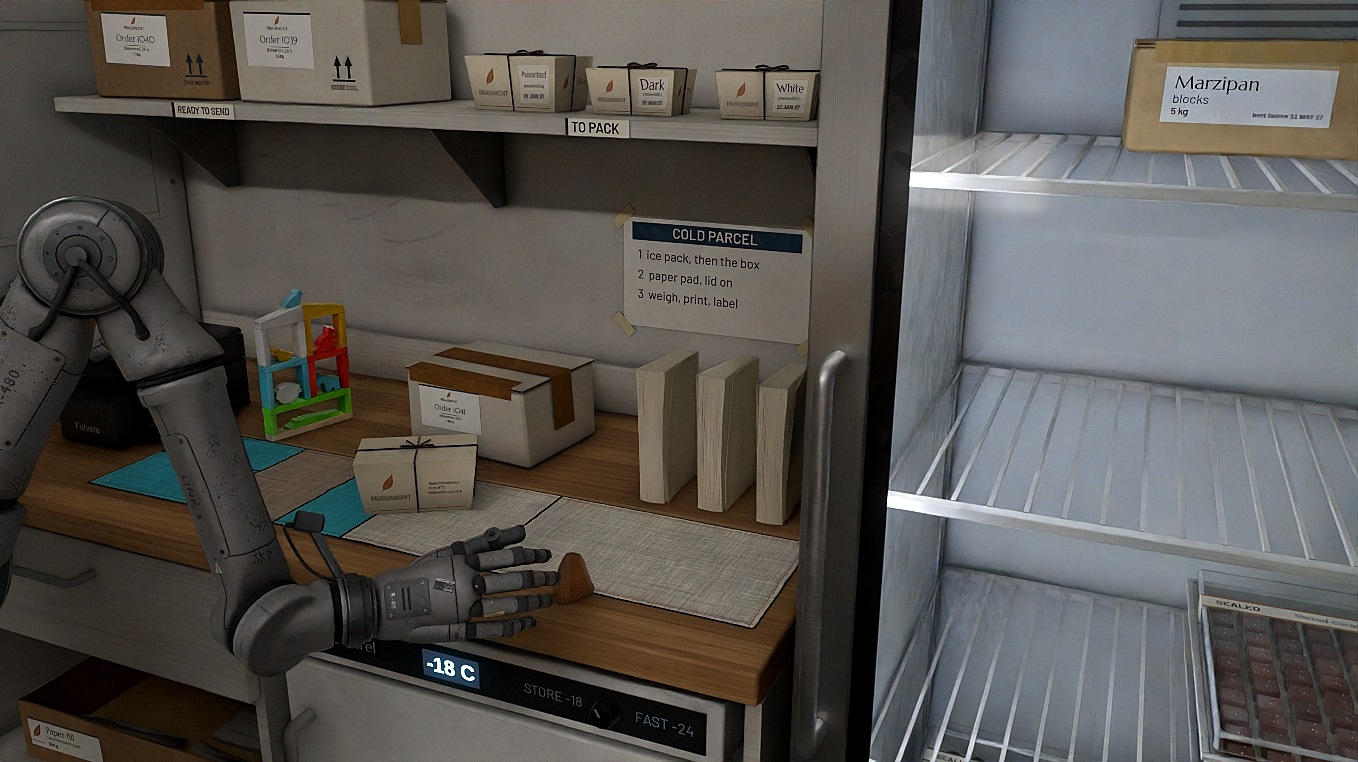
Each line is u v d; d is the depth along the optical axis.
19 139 1.703
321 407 1.776
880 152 0.864
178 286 2.022
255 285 2.011
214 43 1.622
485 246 1.791
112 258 0.849
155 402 0.884
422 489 1.372
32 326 0.854
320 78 1.555
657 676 1.089
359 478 1.353
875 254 0.890
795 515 1.390
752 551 1.290
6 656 1.750
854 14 0.842
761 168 1.571
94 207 0.847
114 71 1.699
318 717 1.345
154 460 1.548
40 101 1.727
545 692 1.192
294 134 1.882
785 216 1.576
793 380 1.341
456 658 1.230
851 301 0.906
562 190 1.707
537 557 1.038
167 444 0.907
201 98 1.660
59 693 1.750
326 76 1.549
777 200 1.575
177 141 1.818
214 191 1.988
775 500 1.353
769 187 1.574
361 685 1.299
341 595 0.958
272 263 1.981
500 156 1.719
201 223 2.022
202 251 2.040
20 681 1.779
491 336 1.836
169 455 0.912
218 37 1.622
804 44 1.499
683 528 1.348
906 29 0.840
